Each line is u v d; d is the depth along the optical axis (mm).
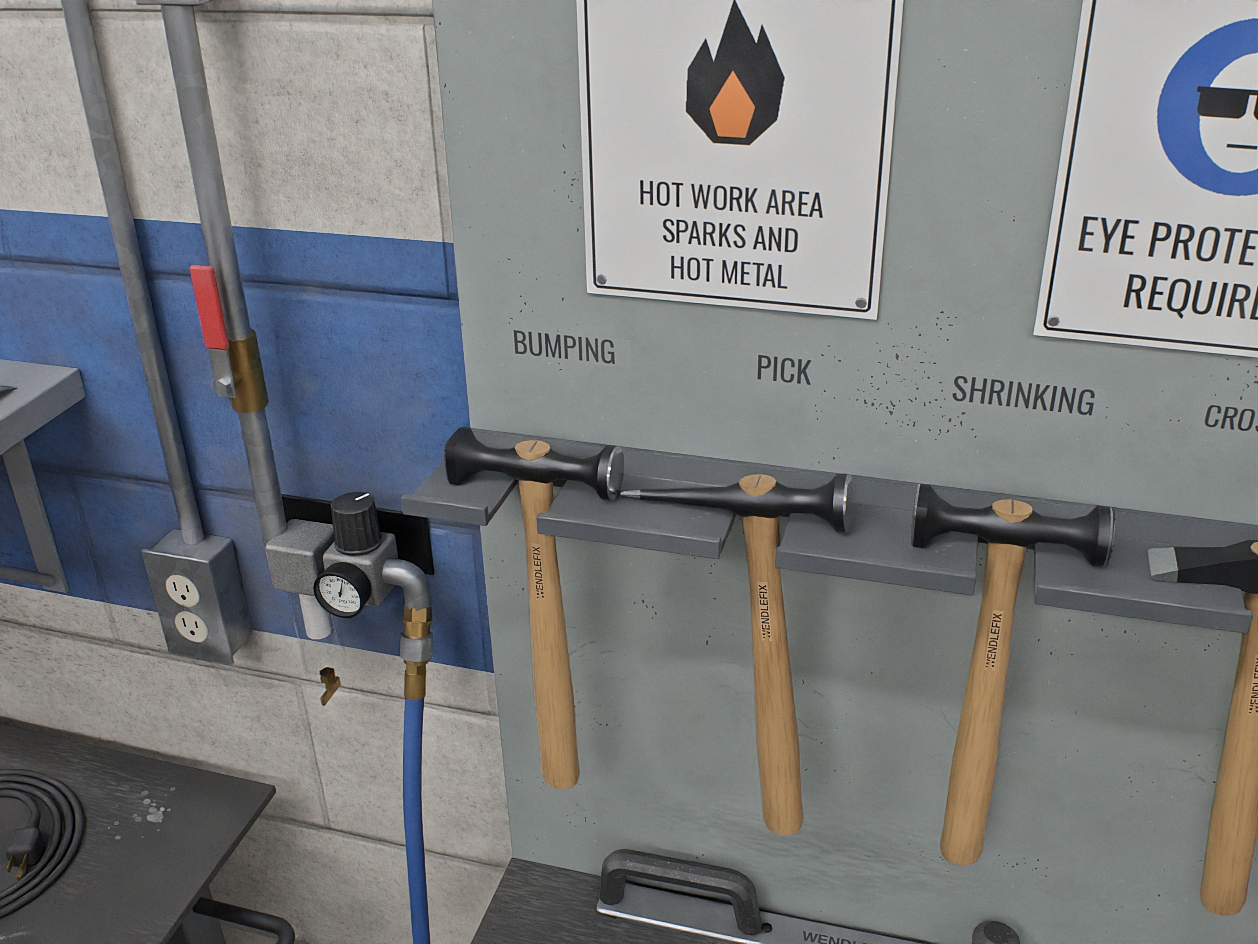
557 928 1087
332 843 1263
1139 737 900
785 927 1071
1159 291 733
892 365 809
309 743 1193
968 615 888
